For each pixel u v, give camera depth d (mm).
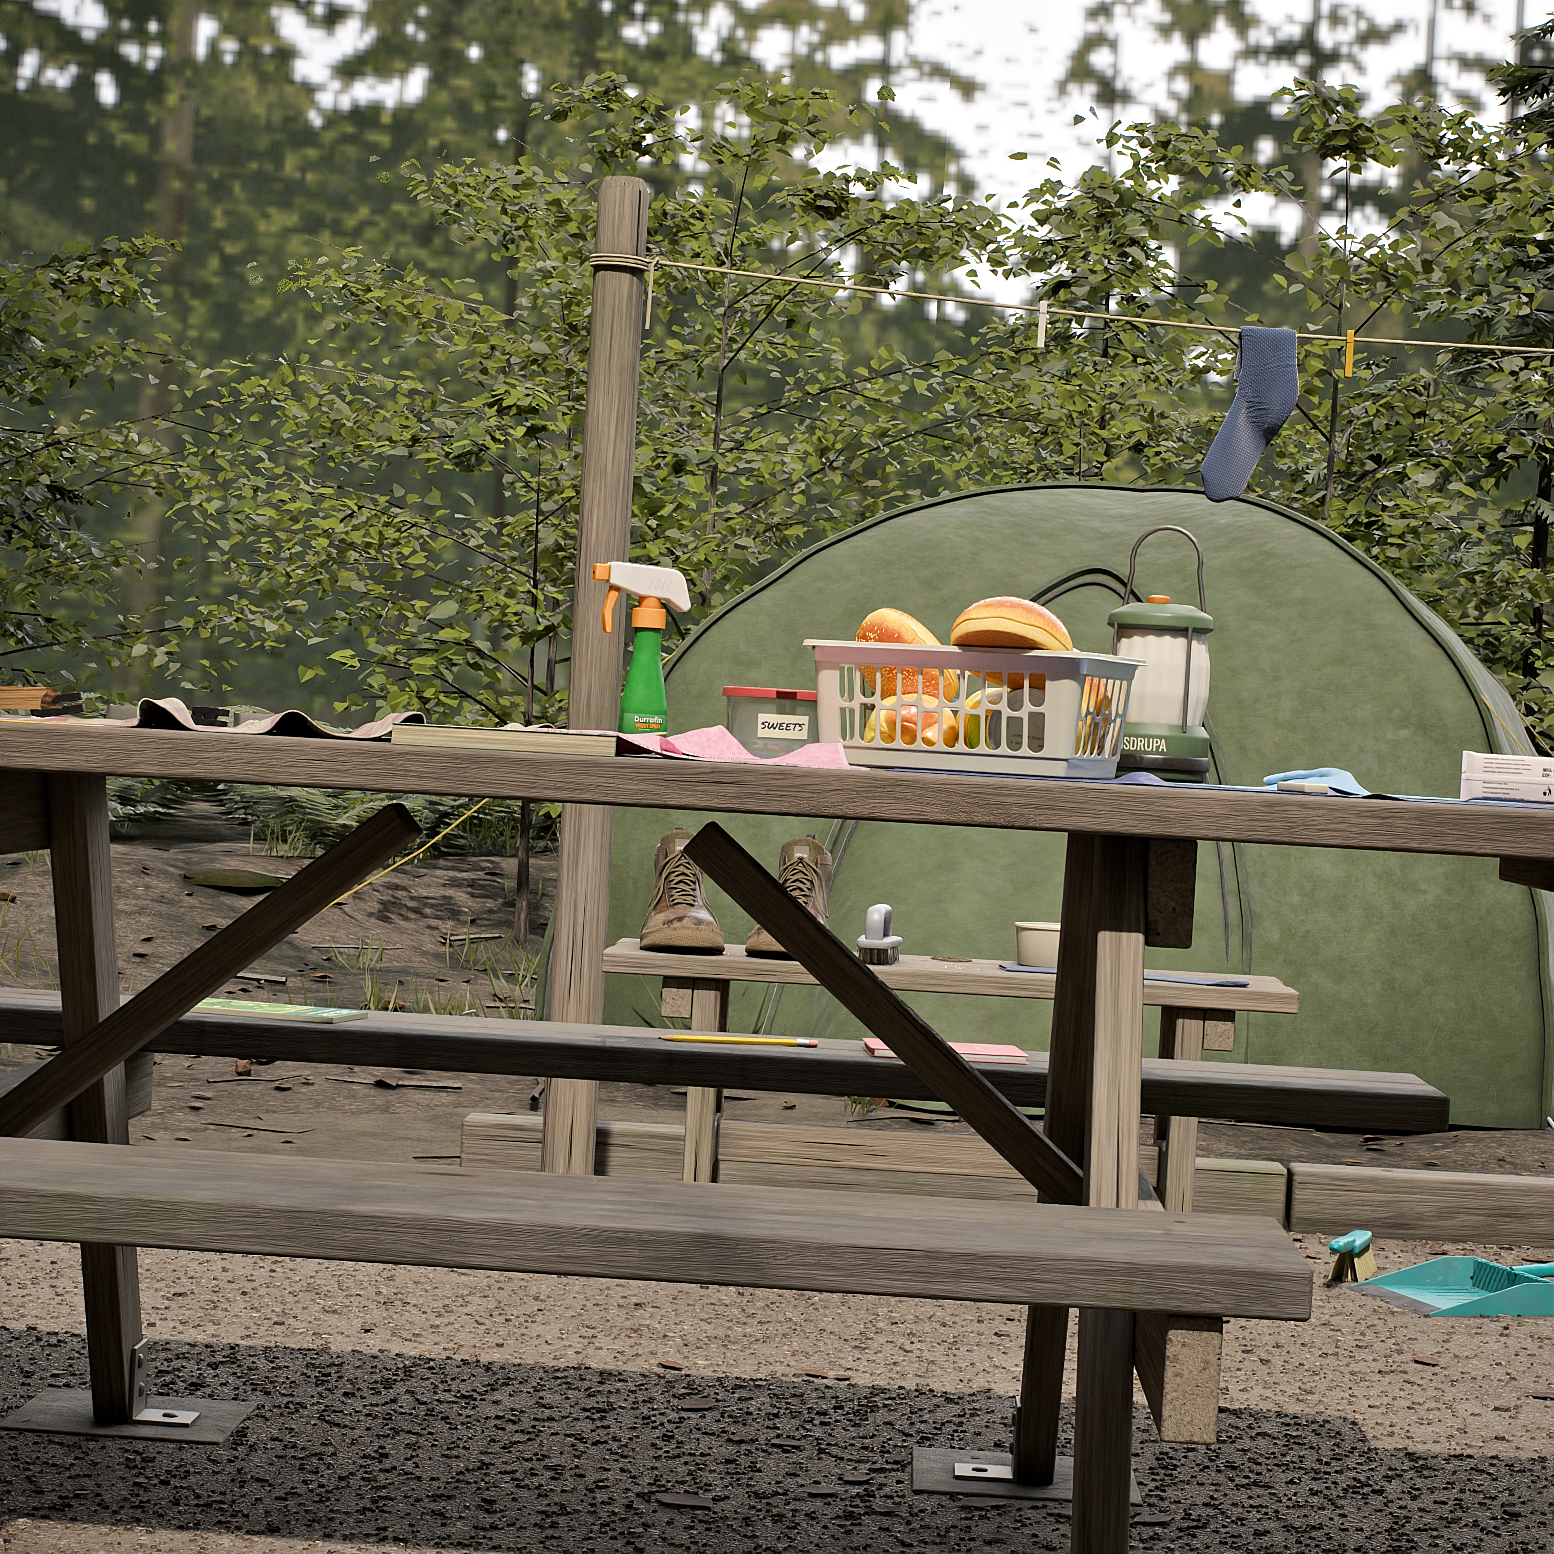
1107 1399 2616
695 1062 3659
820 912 5140
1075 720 3053
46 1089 3116
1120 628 3372
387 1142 6242
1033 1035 7031
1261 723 7573
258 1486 3464
